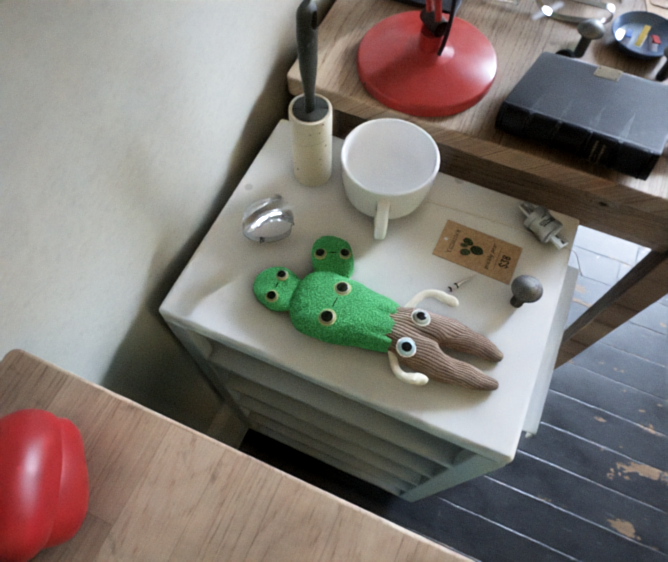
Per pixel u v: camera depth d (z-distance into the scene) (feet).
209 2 1.601
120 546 1.061
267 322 1.806
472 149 2.013
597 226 2.245
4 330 1.316
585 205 2.171
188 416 2.851
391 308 1.722
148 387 2.235
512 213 2.008
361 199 1.829
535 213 1.901
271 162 2.113
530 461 3.796
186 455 1.140
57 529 0.947
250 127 2.205
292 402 2.546
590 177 1.892
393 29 2.130
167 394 2.459
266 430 3.688
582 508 3.657
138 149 1.548
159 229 1.830
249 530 1.075
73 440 1.039
